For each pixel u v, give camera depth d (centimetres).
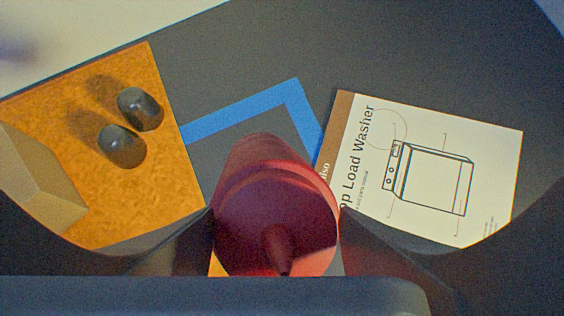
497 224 54.6
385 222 56.3
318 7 69.6
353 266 12.7
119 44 71.1
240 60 67.9
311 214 14.7
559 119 58.8
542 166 56.9
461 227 55.0
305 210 14.7
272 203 14.6
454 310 6.0
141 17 67.7
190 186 61.3
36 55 65.9
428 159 58.4
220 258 14.8
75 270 5.5
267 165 15.8
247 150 20.6
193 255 11.8
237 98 65.7
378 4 68.5
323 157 60.2
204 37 70.2
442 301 6.4
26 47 63.6
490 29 64.7
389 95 63.0
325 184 16.2
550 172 56.6
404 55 64.9
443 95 62.0
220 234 14.6
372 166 59.0
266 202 14.5
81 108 67.9
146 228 60.0
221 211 14.5
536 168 57.0
